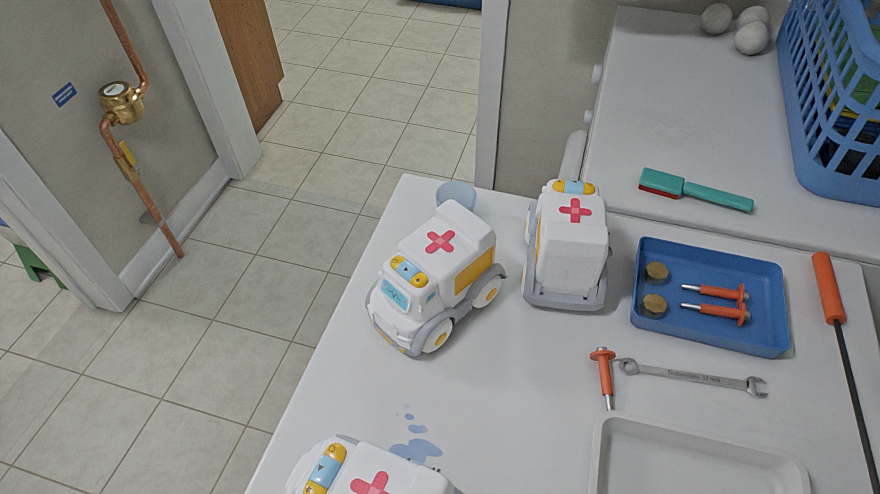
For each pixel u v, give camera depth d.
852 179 0.874
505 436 0.678
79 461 1.633
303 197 2.311
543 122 1.718
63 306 1.982
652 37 1.247
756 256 0.849
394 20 3.212
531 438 0.676
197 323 1.929
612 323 0.777
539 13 1.460
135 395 1.762
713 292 0.787
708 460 0.653
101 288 1.845
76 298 2.003
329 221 2.224
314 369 0.739
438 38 3.082
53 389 1.779
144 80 1.749
